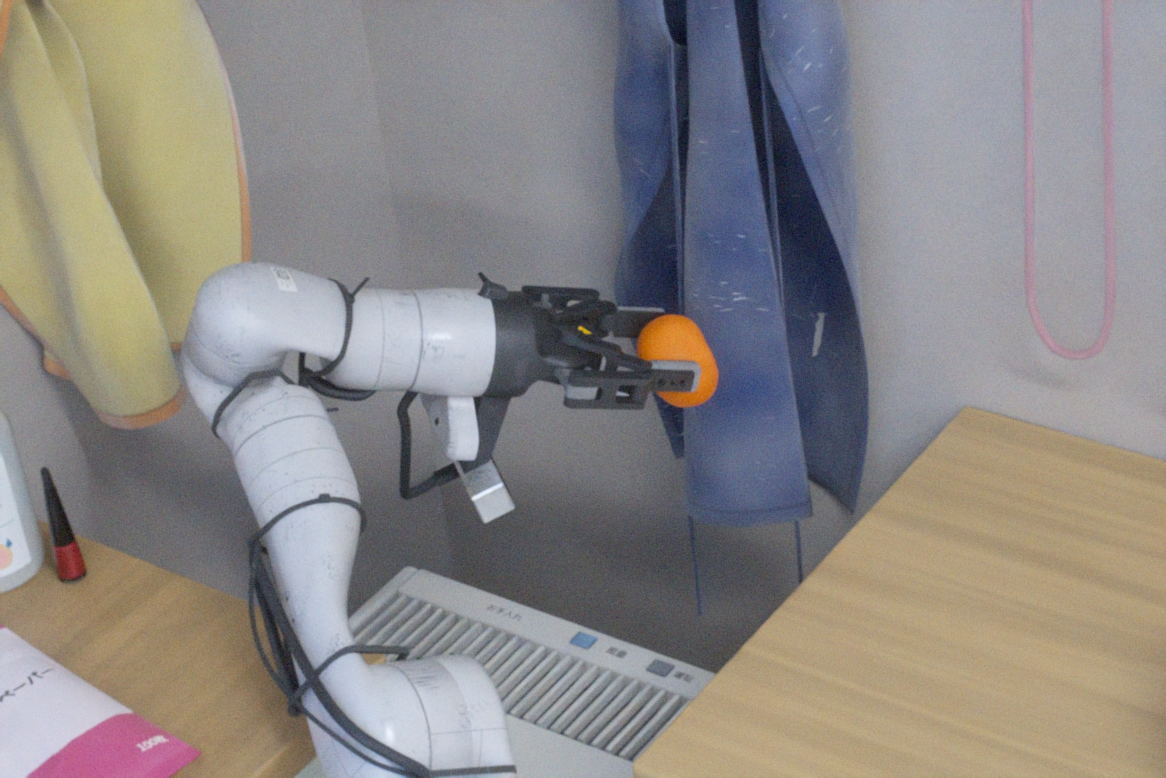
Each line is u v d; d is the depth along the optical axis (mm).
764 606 2428
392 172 2422
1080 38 1900
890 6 1988
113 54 1968
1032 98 1888
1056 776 1764
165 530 2287
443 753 1581
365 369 1765
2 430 1853
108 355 1988
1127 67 1889
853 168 2026
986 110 1985
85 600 1836
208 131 2030
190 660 1767
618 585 2537
